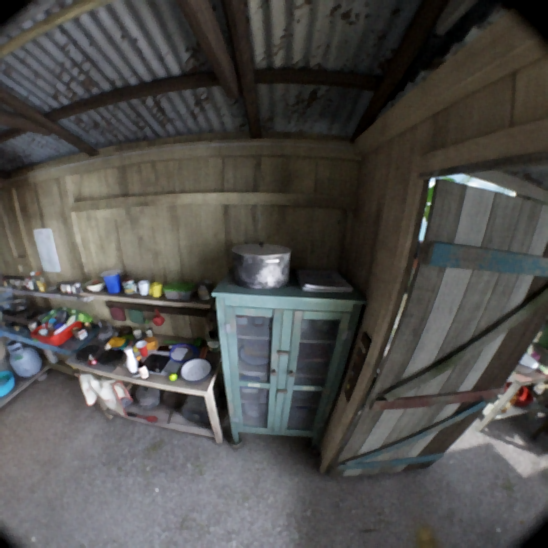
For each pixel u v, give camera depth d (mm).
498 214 501
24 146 978
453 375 771
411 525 852
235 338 1036
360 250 1057
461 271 588
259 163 1109
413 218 568
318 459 1372
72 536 684
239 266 965
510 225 508
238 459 1368
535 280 566
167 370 1252
